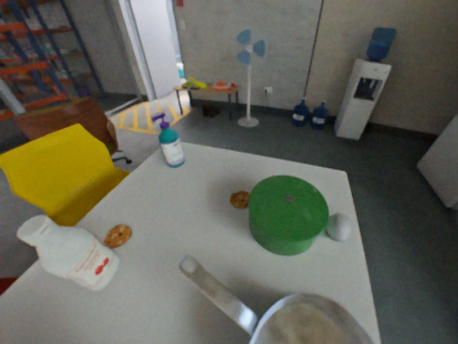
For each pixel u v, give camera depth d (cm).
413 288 89.6
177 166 61.9
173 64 358.7
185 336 27.1
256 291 33.2
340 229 38.2
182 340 26.6
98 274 30.0
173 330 27.7
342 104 220.4
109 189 88.9
